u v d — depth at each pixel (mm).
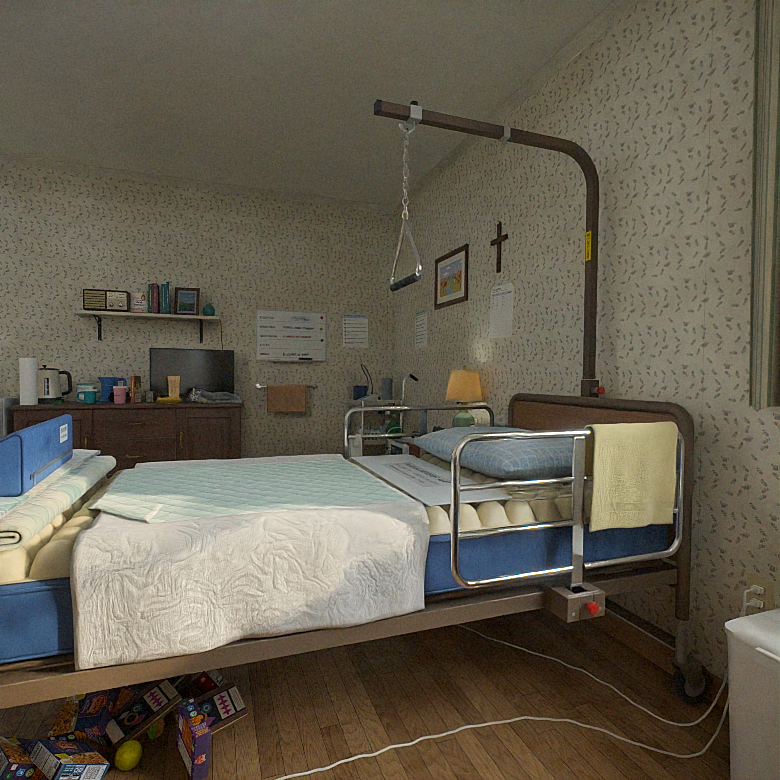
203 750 1171
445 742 1314
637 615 1638
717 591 1483
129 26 1963
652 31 1697
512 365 2492
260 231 3715
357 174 3394
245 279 3689
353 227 3963
